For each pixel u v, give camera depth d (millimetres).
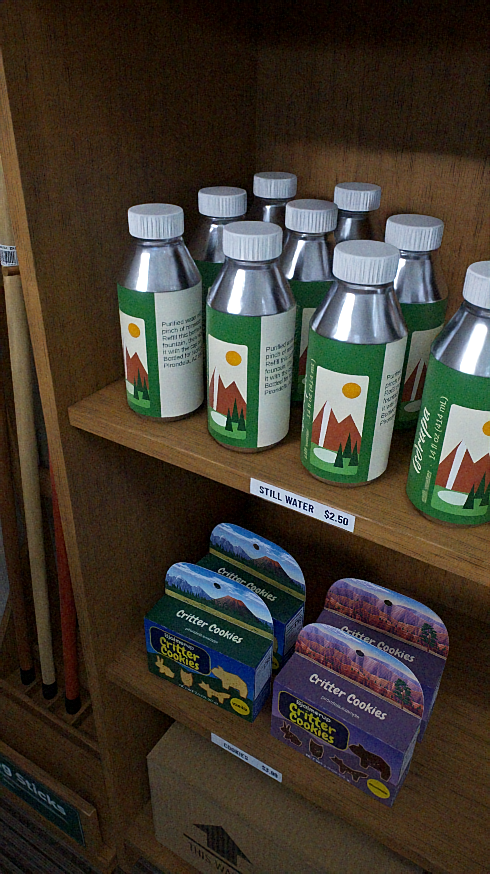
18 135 453
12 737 1127
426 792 637
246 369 472
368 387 430
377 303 412
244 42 637
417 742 682
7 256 832
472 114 584
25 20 432
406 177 637
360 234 580
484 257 632
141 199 577
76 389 577
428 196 634
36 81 452
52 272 515
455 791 639
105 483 653
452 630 812
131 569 741
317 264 515
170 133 584
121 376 625
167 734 841
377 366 423
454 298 665
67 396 570
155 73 547
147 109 551
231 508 919
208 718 701
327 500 466
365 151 647
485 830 608
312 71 640
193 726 704
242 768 804
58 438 580
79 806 917
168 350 513
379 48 600
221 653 666
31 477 983
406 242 470
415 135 616
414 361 504
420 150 620
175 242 489
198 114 610
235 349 465
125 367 541
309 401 458
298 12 623
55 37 455
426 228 464
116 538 697
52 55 457
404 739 588
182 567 699
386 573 877
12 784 1022
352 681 638
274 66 658
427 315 486
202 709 710
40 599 1087
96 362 589
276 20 637
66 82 474
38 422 1131
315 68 638
